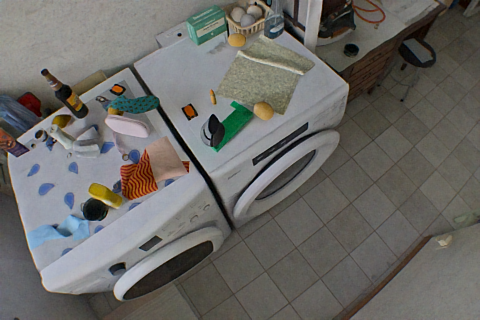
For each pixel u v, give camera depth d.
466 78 2.258
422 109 2.122
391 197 1.822
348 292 1.579
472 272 0.874
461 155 1.924
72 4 0.907
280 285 1.626
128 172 0.915
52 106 1.186
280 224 1.791
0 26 0.780
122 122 0.907
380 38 1.470
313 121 1.059
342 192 1.861
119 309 1.581
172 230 0.936
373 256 1.662
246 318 1.551
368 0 1.611
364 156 1.967
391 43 1.567
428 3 1.627
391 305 1.202
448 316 0.765
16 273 1.085
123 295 1.051
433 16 1.601
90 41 1.079
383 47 1.473
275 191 1.512
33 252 0.823
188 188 0.906
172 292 1.623
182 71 1.135
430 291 1.022
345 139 2.034
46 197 0.909
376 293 1.488
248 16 1.159
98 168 0.950
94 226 0.857
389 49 1.628
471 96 2.166
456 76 2.270
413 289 1.172
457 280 0.918
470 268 0.911
